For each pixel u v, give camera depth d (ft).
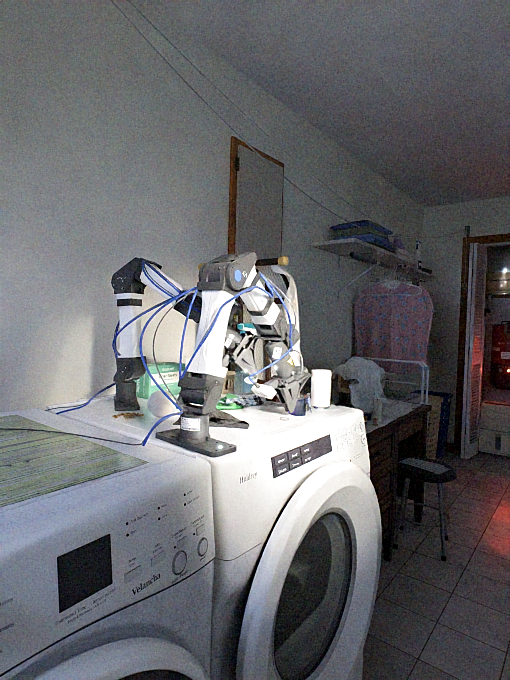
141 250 5.424
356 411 4.340
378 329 10.092
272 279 5.283
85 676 1.656
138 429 3.397
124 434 3.301
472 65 6.427
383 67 6.537
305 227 8.474
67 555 1.749
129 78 5.179
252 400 4.557
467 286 13.424
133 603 2.017
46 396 4.549
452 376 13.764
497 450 13.321
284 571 2.842
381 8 5.319
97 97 4.861
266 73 6.778
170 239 5.788
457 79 6.801
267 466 3.041
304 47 6.112
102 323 5.034
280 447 3.189
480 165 10.385
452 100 7.436
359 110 7.871
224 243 6.637
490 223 13.043
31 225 4.352
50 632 1.682
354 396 7.812
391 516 7.207
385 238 9.358
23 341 4.339
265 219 7.245
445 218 13.845
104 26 4.891
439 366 14.008
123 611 1.970
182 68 5.824
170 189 5.751
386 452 6.890
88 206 4.832
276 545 2.830
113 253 5.110
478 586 6.655
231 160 6.629
